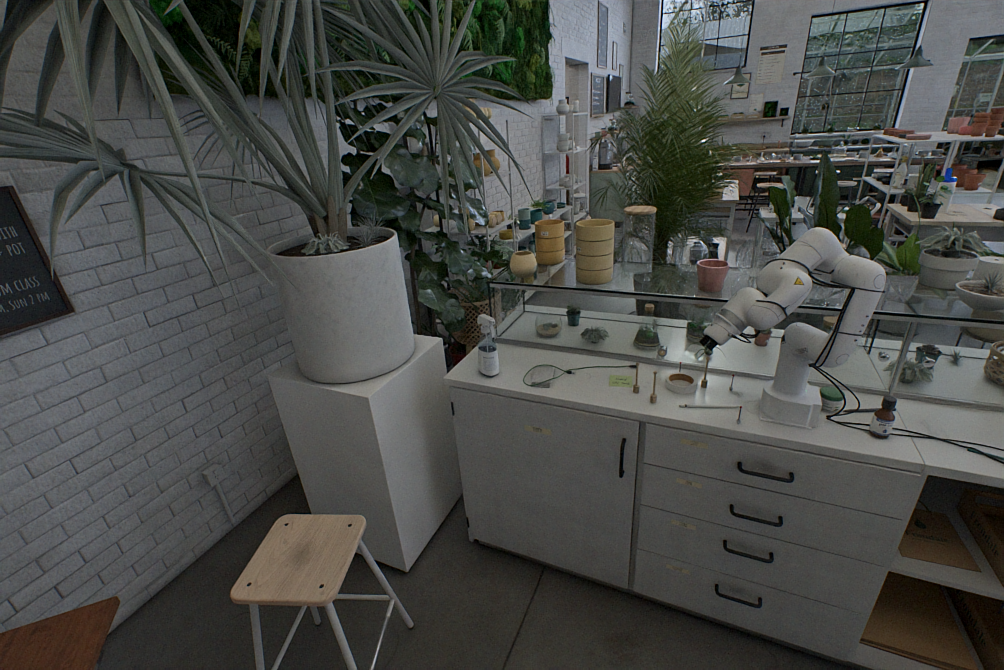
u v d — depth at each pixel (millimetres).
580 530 1718
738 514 1370
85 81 679
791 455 1266
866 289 1077
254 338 2275
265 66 1148
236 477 2275
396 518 1854
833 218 2686
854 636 1419
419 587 1933
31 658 997
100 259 1666
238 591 1269
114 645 1798
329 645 1740
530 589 1890
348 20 1405
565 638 1703
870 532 1264
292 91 1599
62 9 706
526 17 4374
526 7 4294
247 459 2319
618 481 1550
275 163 1436
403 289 1777
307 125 1502
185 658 1733
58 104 1513
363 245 1662
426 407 1961
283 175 1476
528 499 1765
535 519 1795
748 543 1439
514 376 1669
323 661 1689
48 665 981
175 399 1965
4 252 1430
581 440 1544
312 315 1592
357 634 1771
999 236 3303
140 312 1807
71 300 1605
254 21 1931
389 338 1719
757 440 1296
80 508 1700
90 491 1723
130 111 1696
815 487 1276
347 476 1864
